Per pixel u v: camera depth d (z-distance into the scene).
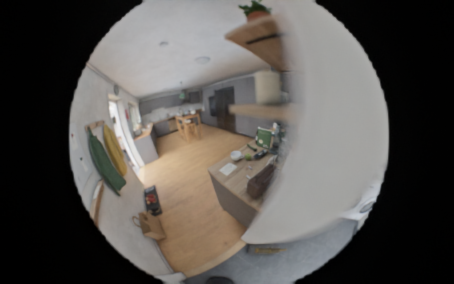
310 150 0.054
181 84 3.345
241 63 1.848
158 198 1.132
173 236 0.563
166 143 3.394
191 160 2.313
